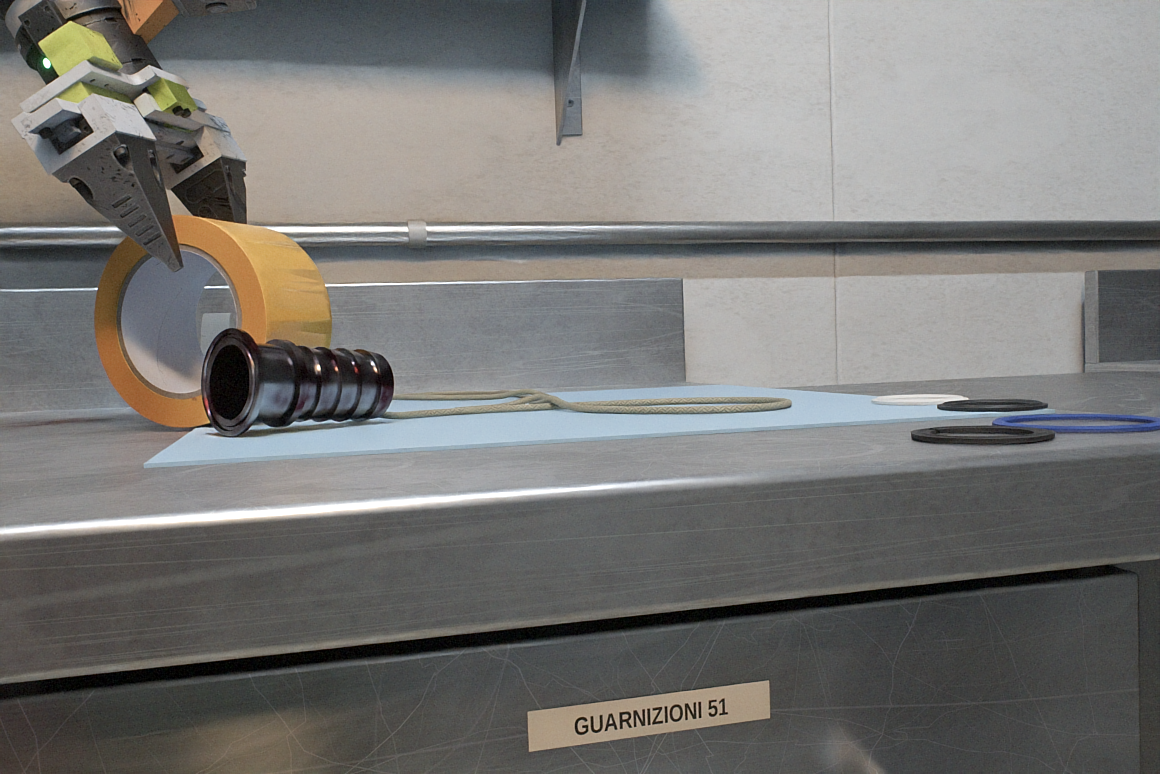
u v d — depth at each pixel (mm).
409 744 292
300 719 284
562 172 979
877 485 312
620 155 994
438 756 294
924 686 336
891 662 332
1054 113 1123
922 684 336
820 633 325
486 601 281
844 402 570
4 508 279
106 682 274
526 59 967
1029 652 346
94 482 332
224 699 278
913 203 1080
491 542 281
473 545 280
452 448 398
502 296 927
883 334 1076
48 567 252
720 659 316
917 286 1085
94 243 852
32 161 859
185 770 276
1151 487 339
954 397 550
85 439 515
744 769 320
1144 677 378
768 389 741
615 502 290
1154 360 1112
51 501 290
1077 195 1134
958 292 1098
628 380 961
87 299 837
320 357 498
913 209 1081
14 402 825
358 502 273
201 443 446
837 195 1057
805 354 1053
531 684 301
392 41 934
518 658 299
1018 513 326
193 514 262
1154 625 378
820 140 1050
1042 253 1125
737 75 1024
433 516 277
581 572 288
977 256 1103
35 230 838
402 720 291
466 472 324
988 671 342
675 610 297
